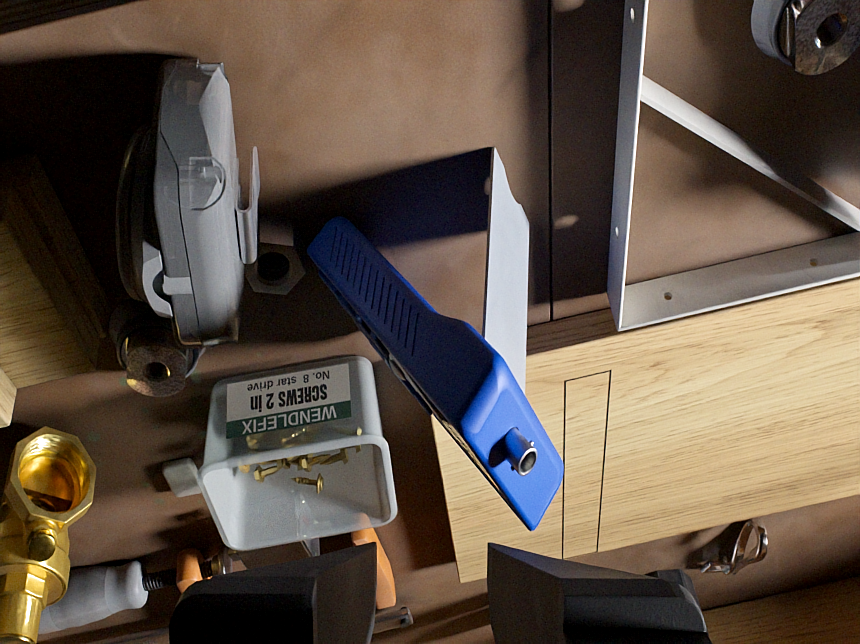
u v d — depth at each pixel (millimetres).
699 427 567
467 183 421
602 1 363
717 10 373
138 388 456
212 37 349
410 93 381
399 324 360
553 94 392
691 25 377
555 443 556
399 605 732
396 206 425
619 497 616
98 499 562
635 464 588
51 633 679
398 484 600
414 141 399
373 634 765
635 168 430
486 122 397
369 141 396
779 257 483
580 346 490
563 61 380
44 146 373
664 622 157
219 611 156
